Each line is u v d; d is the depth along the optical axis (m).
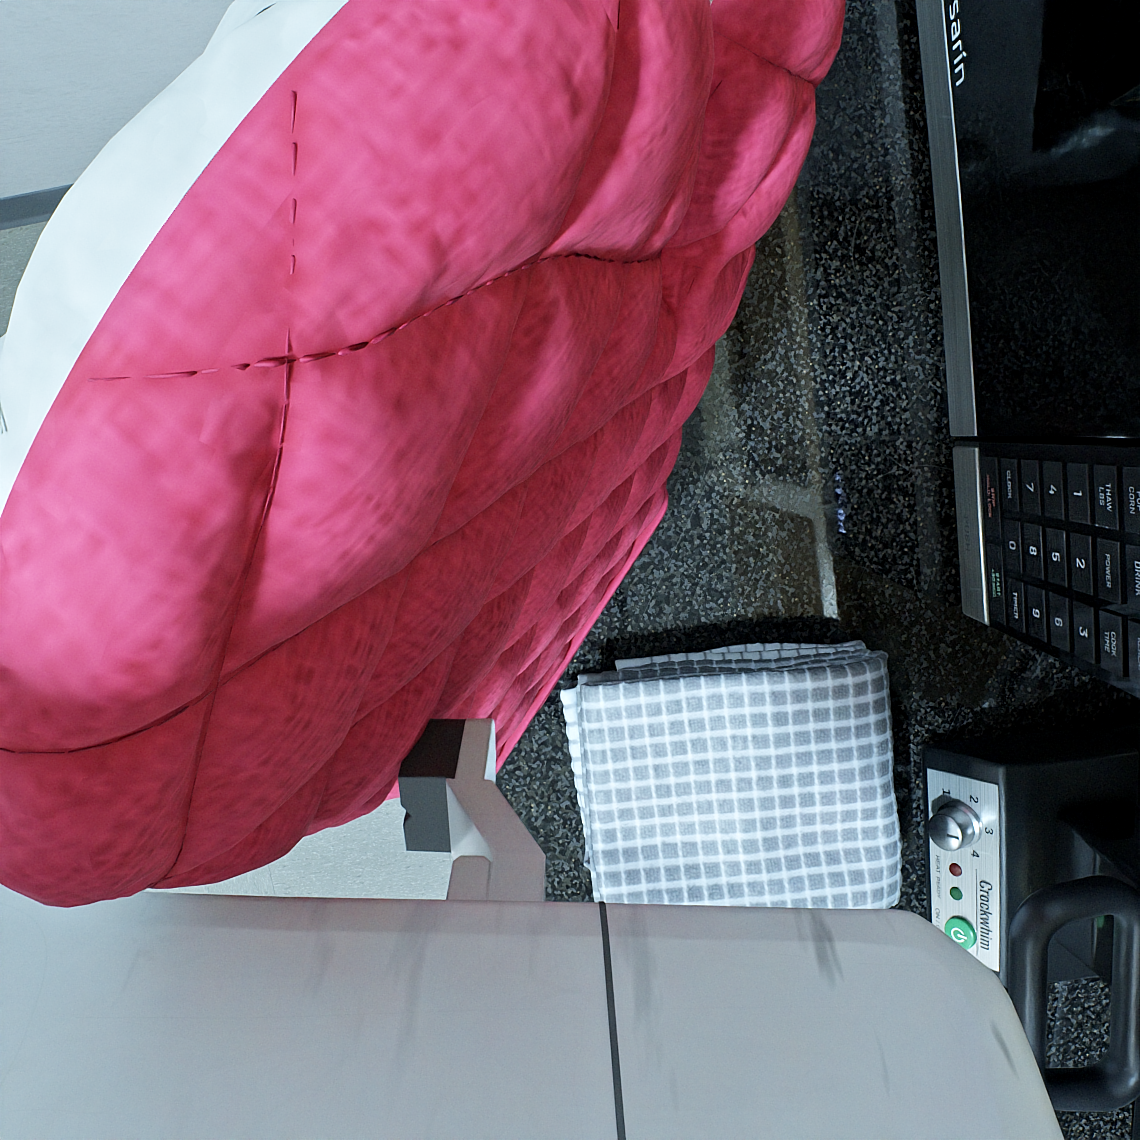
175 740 0.075
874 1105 0.098
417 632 0.119
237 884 1.548
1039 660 0.549
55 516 0.058
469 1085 0.099
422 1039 0.103
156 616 0.062
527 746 0.558
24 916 0.115
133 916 0.116
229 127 0.057
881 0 0.487
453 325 0.077
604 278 0.110
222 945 0.113
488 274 0.077
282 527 0.070
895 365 0.520
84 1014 0.104
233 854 0.109
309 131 0.057
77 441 0.056
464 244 0.067
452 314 0.076
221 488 0.061
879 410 0.524
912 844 0.569
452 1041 0.103
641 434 0.205
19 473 0.058
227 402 0.059
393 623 0.107
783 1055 0.103
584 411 0.135
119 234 0.057
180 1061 0.100
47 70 0.927
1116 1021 0.413
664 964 0.112
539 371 0.100
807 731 0.485
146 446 0.057
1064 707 0.554
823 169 0.502
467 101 0.061
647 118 0.084
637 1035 0.104
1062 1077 0.417
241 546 0.067
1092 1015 0.590
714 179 0.148
